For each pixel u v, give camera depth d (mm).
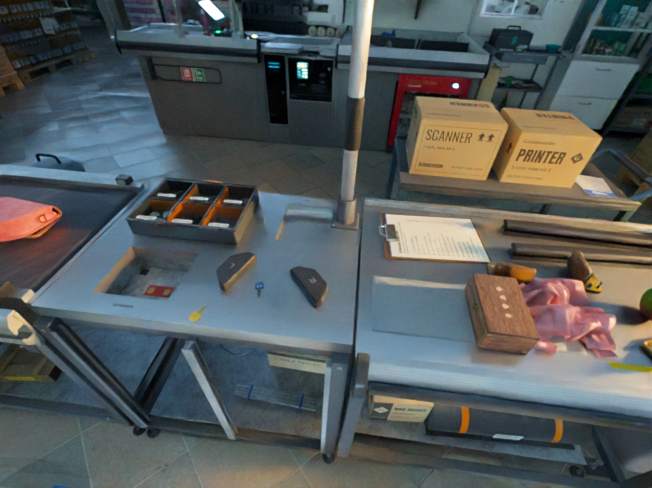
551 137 1116
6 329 740
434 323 781
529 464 1308
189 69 3034
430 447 1342
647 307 796
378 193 2801
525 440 1234
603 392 649
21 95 4324
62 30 5206
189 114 3371
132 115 3935
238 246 962
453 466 1176
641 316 822
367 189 2845
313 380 1388
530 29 3584
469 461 1309
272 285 853
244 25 9312
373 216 1100
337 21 3709
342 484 1237
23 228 920
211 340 802
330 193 2774
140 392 1333
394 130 3185
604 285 899
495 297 761
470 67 2736
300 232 1061
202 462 1275
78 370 972
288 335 742
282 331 749
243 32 2902
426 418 1250
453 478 1264
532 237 1043
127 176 1153
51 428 1346
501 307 740
